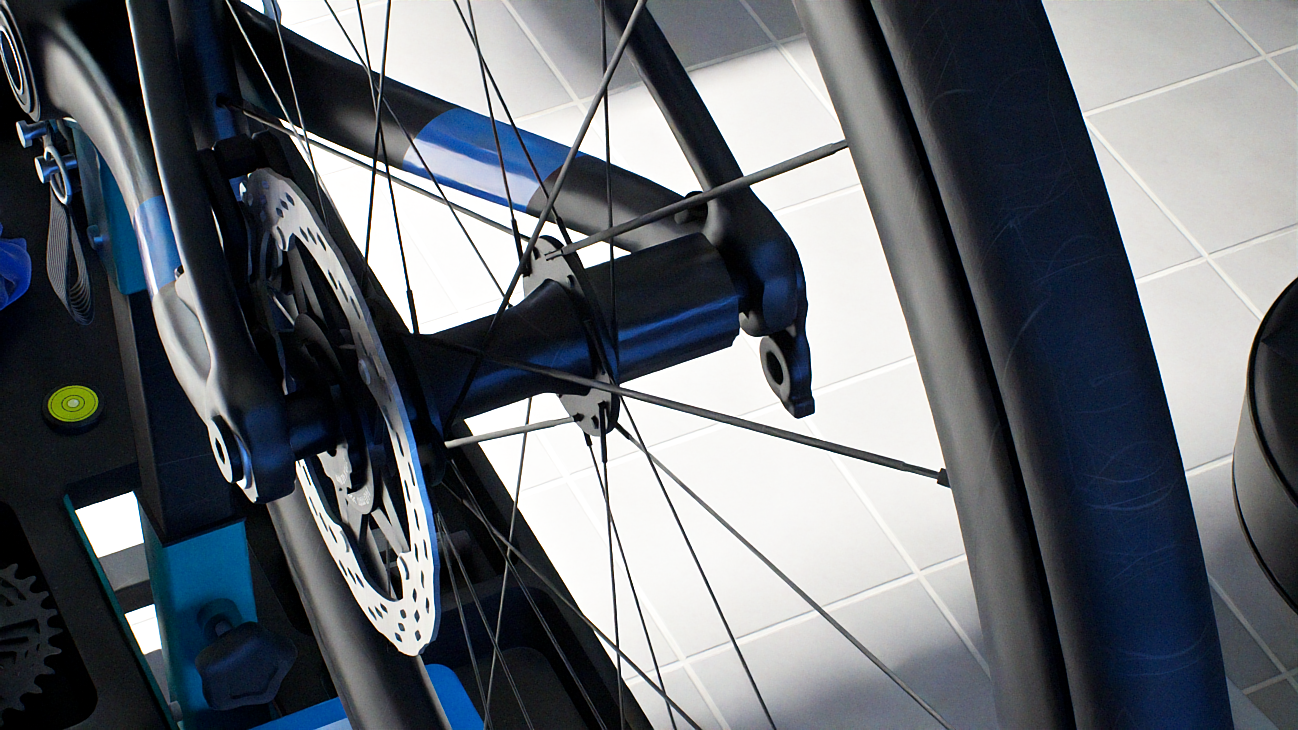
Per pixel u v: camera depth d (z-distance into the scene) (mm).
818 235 2576
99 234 1225
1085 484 506
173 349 845
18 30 1129
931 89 505
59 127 1704
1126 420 505
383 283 2515
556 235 2564
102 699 1441
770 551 2319
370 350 744
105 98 1035
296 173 1713
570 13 2778
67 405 1568
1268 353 1714
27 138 1195
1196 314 2523
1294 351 1703
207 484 1321
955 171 506
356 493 806
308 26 2751
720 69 2728
